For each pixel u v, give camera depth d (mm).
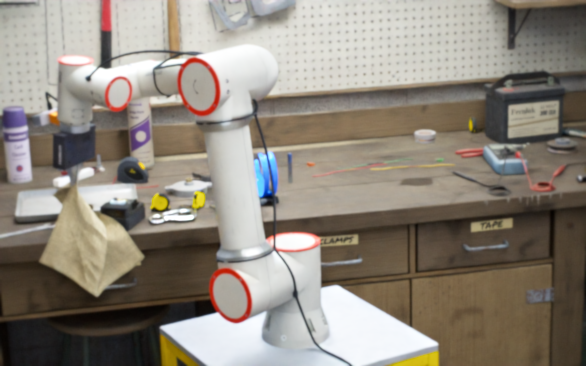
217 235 3111
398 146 3753
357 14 3758
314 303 2765
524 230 3317
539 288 3374
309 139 3810
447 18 3819
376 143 3793
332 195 3311
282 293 2677
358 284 3267
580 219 3343
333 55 3776
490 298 3351
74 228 3033
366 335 2813
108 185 3380
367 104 3866
